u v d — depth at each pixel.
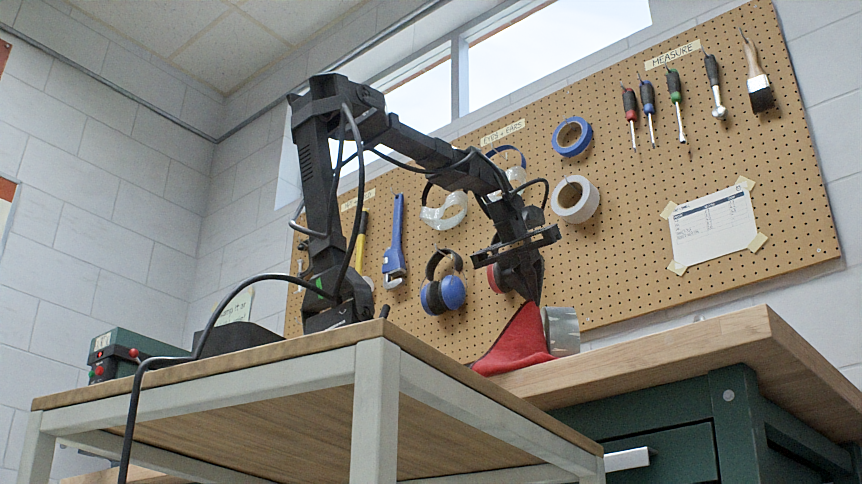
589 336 1.929
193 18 3.282
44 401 0.808
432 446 0.898
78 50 3.166
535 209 1.337
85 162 3.049
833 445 1.285
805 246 1.619
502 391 0.754
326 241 0.950
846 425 1.277
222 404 0.685
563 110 2.227
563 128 2.160
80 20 3.213
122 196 3.141
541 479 0.957
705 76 1.947
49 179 2.903
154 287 3.136
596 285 1.938
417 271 2.377
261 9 3.242
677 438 1.016
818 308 1.580
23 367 2.615
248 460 0.978
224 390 0.669
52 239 2.844
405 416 0.791
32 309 2.704
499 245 1.282
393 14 3.047
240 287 0.811
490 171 1.252
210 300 3.154
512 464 0.976
